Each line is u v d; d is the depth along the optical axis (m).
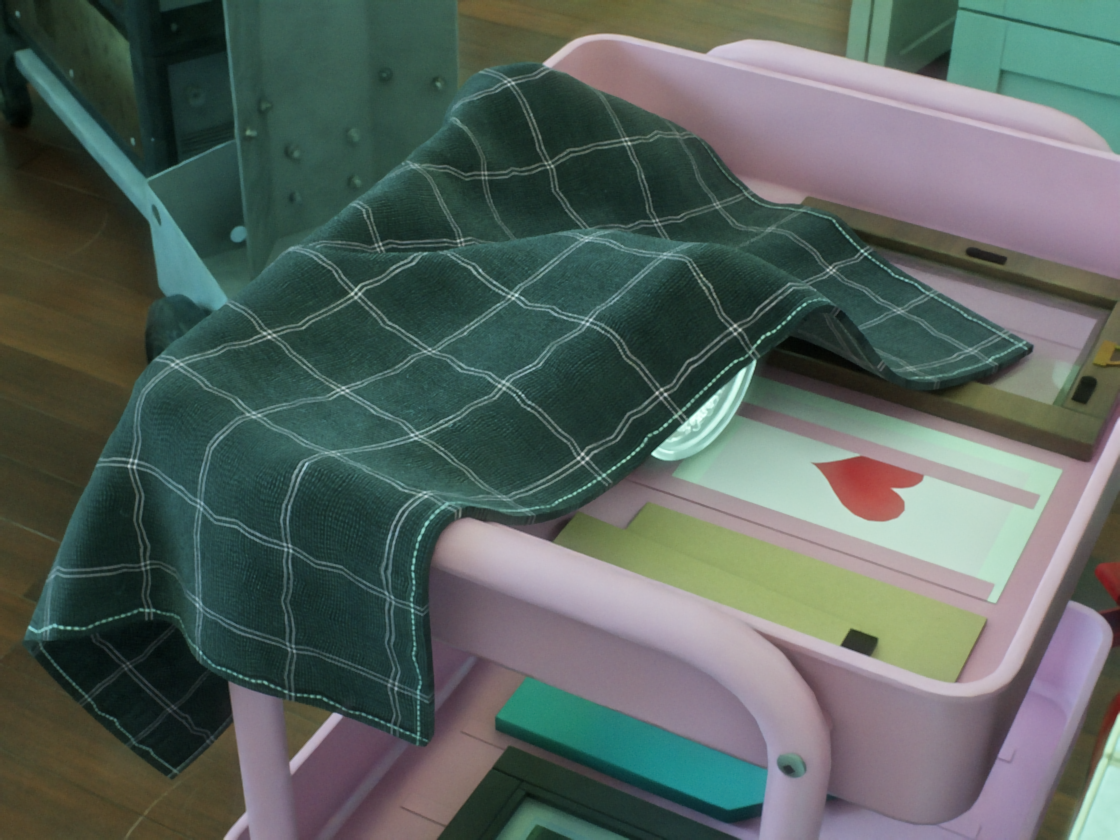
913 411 0.833
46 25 2.328
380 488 0.649
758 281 0.755
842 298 0.889
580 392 0.725
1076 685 1.076
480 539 0.636
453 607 0.691
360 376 0.741
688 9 2.926
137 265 2.275
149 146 2.070
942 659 0.698
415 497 0.646
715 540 0.753
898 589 0.730
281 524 0.665
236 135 1.885
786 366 0.856
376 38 2.003
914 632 0.710
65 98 2.356
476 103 0.908
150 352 1.936
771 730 0.606
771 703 0.601
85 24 2.170
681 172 0.954
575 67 0.989
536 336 0.748
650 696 0.664
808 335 0.812
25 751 1.613
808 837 0.633
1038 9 1.999
